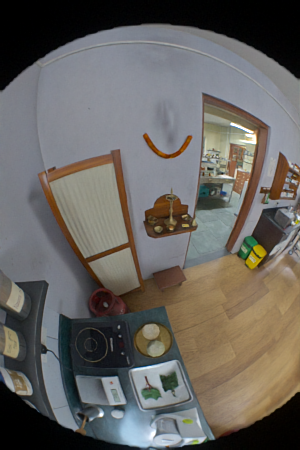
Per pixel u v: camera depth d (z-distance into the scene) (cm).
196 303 143.2
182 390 29.9
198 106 56.4
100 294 139.2
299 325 69.7
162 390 30.8
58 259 71.5
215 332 110.4
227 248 210.9
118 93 42.3
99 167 56.2
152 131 66.2
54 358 28.7
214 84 41.0
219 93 47.1
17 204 35.7
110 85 36.3
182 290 159.4
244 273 169.0
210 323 120.3
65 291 69.5
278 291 129.8
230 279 164.6
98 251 87.3
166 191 99.2
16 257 33.1
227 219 289.4
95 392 23.2
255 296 135.4
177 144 75.7
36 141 41.2
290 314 92.5
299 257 153.3
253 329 100.2
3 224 26.3
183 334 114.1
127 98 46.5
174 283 151.9
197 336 110.2
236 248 197.2
